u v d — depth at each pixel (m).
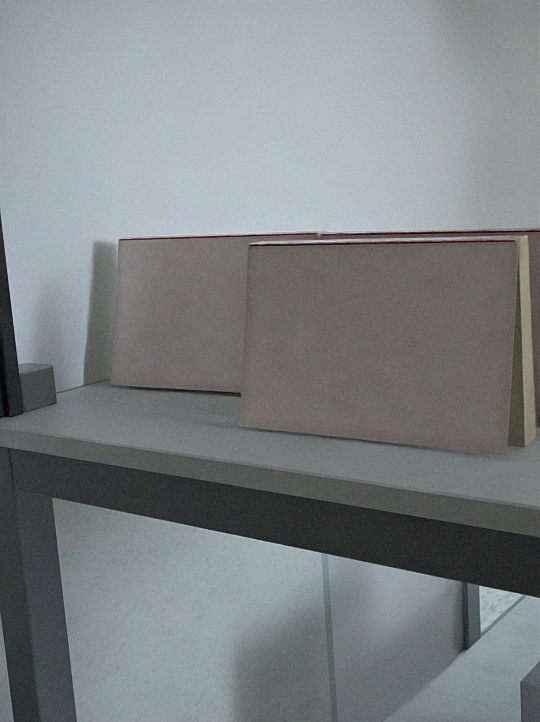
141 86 1.034
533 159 1.831
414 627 1.824
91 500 0.810
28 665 0.905
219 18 1.123
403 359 0.701
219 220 1.144
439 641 1.905
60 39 0.946
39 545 0.895
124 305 0.965
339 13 1.310
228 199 1.154
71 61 0.958
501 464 0.648
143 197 1.045
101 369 1.012
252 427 0.773
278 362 0.761
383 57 1.402
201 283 0.921
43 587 0.902
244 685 1.388
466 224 1.634
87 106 0.977
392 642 1.763
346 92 1.334
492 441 0.662
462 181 1.614
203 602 1.308
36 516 0.890
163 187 1.068
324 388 0.738
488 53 1.660
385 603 1.735
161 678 1.253
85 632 1.146
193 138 1.101
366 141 1.380
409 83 1.463
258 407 0.771
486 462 0.654
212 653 1.329
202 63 1.105
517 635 1.646
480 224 1.675
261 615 1.409
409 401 0.699
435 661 1.897
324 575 1.557
